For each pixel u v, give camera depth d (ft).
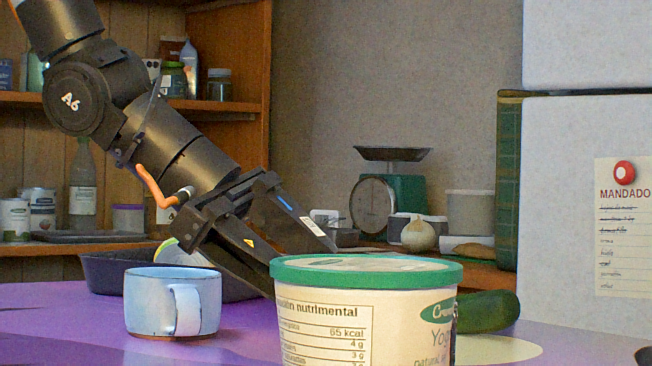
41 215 9.058
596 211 4.947
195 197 2.737
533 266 5.245
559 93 5.395
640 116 4.756
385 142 9.748
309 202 10.599
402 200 8.570
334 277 2.089
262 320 4.337
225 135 9.800
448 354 2.636
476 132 8.882
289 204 2.952
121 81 2.818
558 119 5.128
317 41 10.514
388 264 2.286
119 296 4.917
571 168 5.066
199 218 2.575
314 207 10.538
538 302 5.217
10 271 9.377
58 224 9.641
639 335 4.748
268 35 9.368
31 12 2.762
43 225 9.071
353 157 10.090
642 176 4.746
